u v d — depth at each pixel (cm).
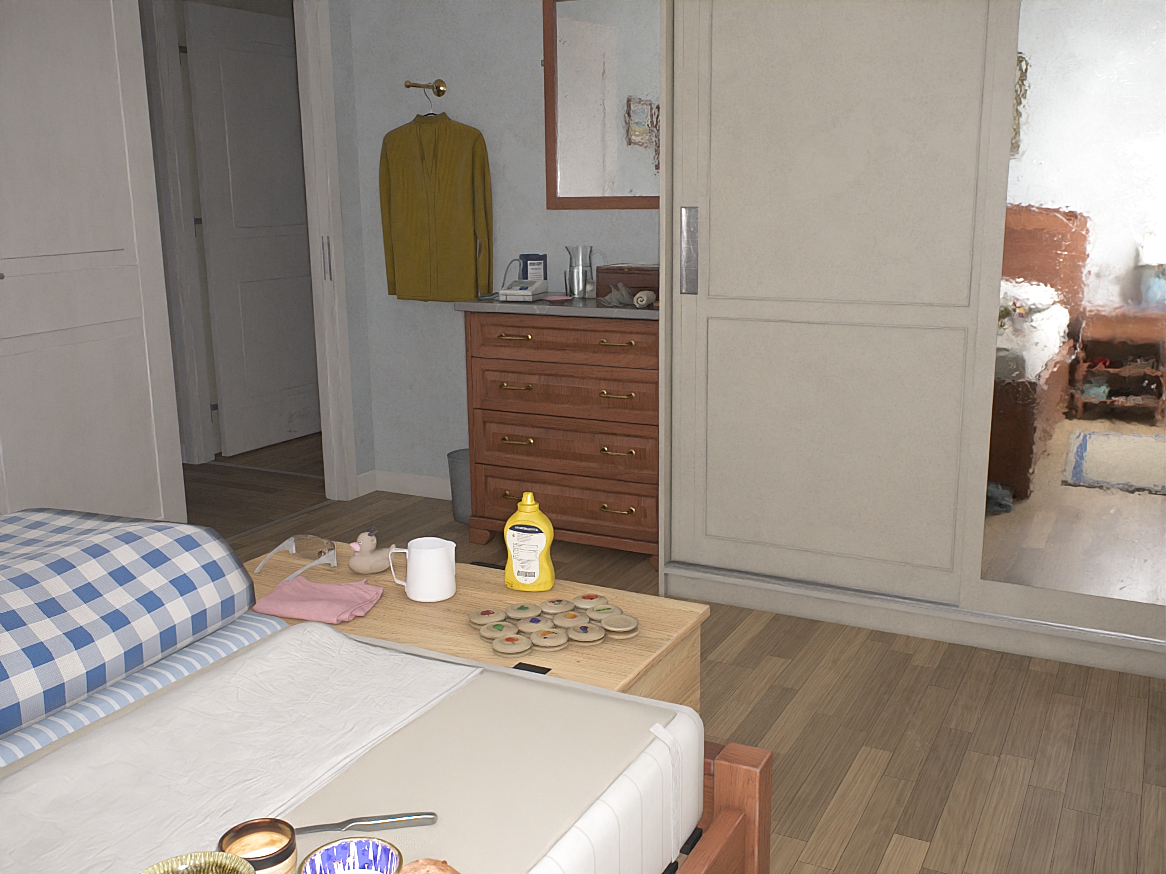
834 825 220.1
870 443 308.0
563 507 377.5
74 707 149.0
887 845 213.3
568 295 394.4
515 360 374.7
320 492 467.0
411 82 401.6
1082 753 246.6
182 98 490.7
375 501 452.4
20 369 301.1
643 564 372.9
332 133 424.8
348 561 227.0
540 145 402.5
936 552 305.5
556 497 378.0
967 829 218.2
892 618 312.7
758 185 308.3
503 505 389.7
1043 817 222.1
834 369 308.6
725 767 151.7
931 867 206.3
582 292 384.6
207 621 167.0
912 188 289.5
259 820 109.0
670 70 311.9
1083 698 272.7
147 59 482.4
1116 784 233.9
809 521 320.8
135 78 334.2
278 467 510.1
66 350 315.8
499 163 411.9
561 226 405.1
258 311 536.5
